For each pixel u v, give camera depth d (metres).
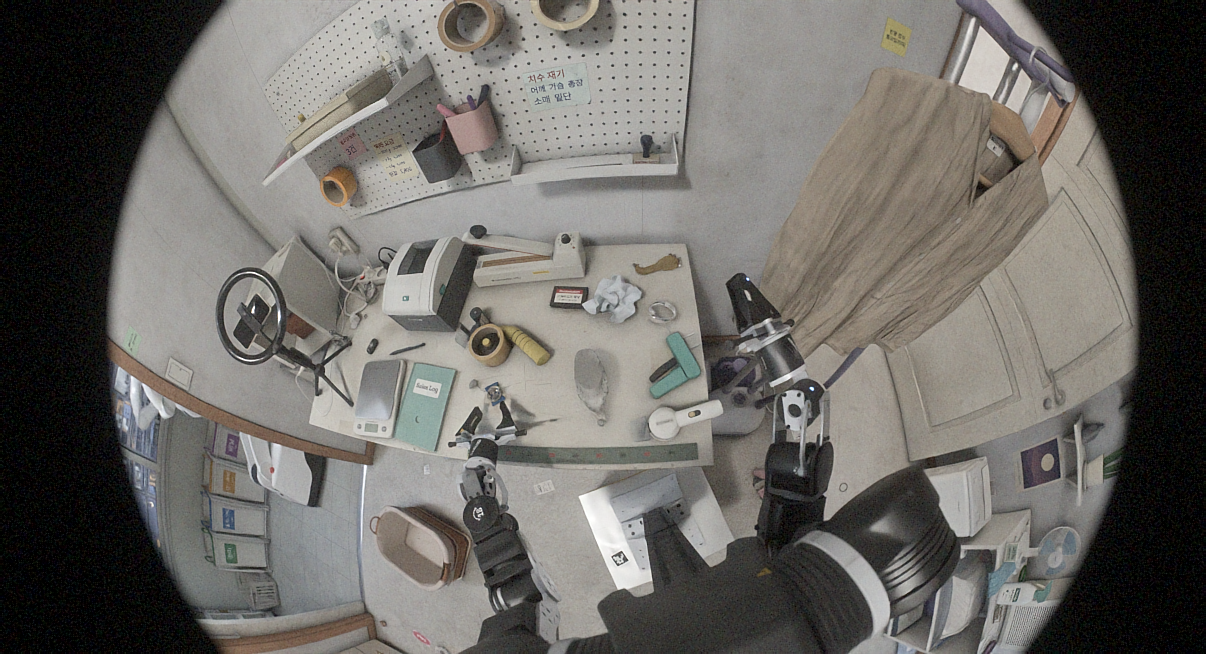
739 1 0.276
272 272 0.528
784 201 0.690
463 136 0.439
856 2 0.201
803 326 0.515
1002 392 0.535
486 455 0.472
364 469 1.185
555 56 0.375
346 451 1.034
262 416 0.576
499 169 0.589
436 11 0.246
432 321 0.670
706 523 0.713
